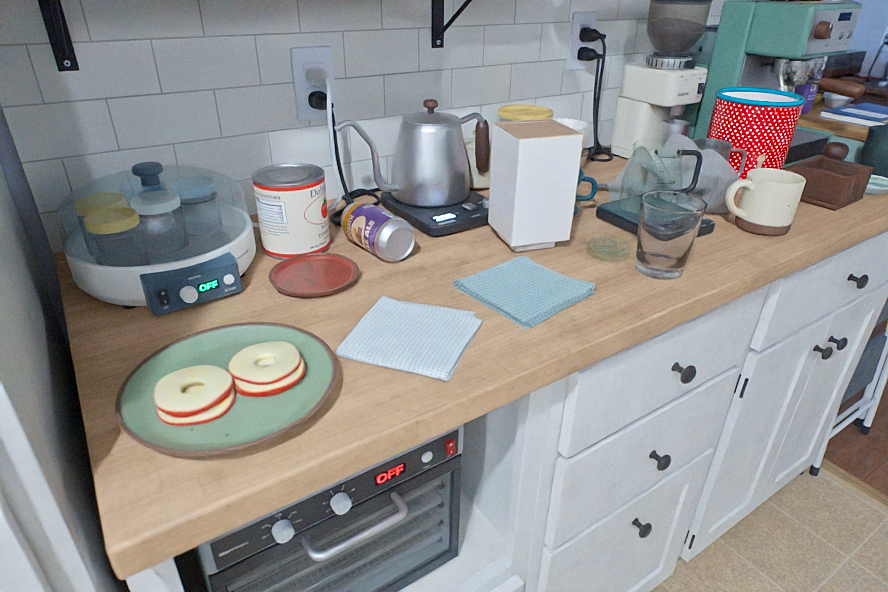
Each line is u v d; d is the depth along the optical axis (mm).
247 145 960
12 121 774
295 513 649
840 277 1116
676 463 1040
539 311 726
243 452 518
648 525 1018
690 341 869
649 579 1230
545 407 757
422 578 869
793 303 1036
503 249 905
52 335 773
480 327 706
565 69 1278
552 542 893
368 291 780
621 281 816
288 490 505
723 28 1278
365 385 604
